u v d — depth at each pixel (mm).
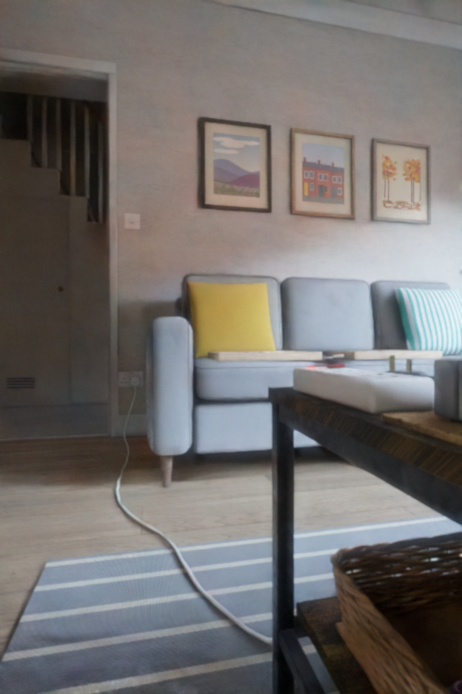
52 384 3217
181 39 2193
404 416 284
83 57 2082
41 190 3186
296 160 2336
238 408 1377
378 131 2463
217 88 2240
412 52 2512
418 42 2521
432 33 2507
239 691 555
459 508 214
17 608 739
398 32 2471
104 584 808
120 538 1011
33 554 933
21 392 3167
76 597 766
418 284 2213
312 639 493
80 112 4134
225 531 1047
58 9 2053
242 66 2270
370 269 2458
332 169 2386
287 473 519
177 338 1310
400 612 509
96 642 649
